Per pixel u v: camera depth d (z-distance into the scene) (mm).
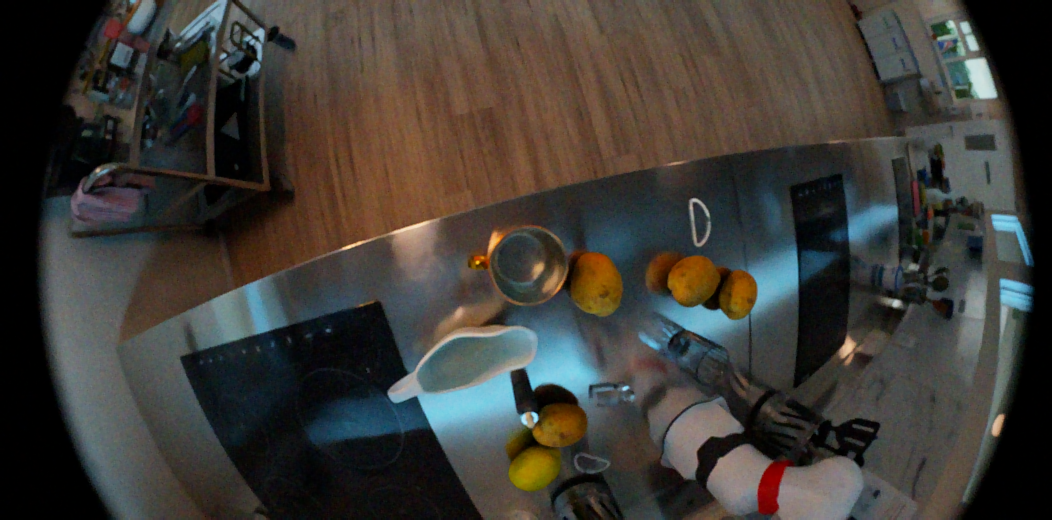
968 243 463
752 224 516
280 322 405
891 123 1855
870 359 567
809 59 1508
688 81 1362
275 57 1020
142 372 321
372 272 425
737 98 1417
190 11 726
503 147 1267
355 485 446
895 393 403
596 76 1291
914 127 1498
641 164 1364
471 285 449
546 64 1253
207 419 376
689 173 484
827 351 608
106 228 297
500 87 1236
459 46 1186
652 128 1355
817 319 580
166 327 346
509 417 479
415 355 447
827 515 178
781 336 563
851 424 331
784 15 1441
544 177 1305
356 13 1074
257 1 911
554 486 509
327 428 429
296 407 416
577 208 461
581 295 414
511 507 502
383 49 1130
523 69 1241
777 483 280
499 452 484
